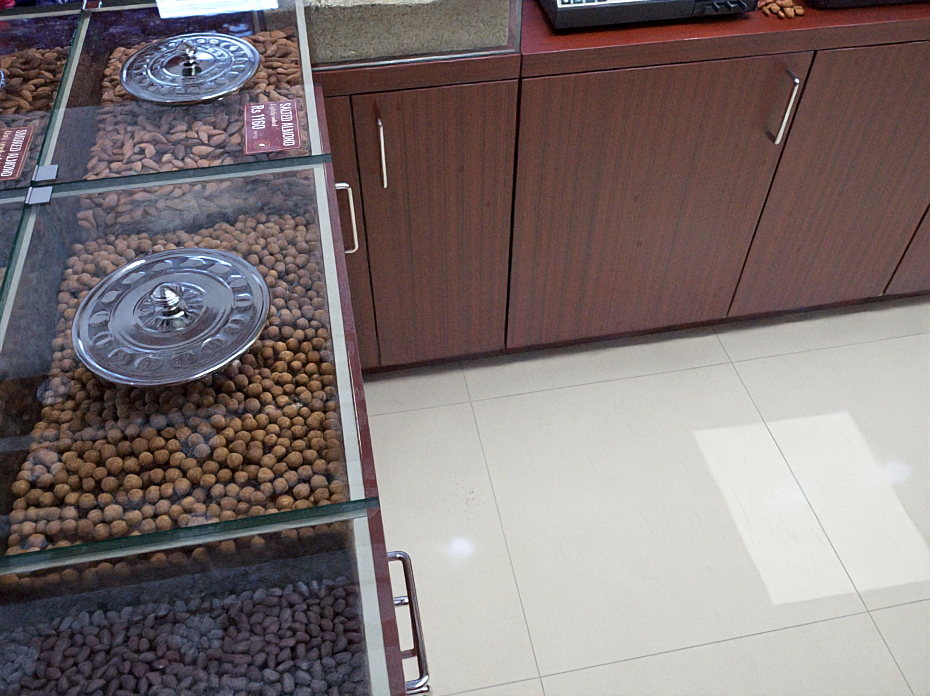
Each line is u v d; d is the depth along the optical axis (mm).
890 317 1993
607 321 1831
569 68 1348
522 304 1738
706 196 1613
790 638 1445
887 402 1811
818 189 1656
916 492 1652
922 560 1548
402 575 1528
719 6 1363
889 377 1861
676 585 1515
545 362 1891
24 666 546
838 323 1978
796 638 1445
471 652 1429
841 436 1748
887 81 1490
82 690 533
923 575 1527
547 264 1666
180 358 646
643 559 1551
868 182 1669
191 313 677
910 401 1813
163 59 971
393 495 1647
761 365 1886
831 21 1395
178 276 711
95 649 551
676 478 1675
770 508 1627
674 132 1484
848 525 1600
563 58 1333
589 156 1487
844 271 1860
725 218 1667
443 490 1655
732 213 1660
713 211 1646
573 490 1655
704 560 1549
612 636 1448
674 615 1475
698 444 1733
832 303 1998
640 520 1608
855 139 1578
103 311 681
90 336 665
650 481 1670
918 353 1912
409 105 1342
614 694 1379
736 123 1495
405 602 777
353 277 1592
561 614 1476
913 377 1861
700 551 1562
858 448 1726
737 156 1553
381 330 1715
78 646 559
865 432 1755
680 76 1400
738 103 1464
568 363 1889
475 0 1257
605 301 1781
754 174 1594
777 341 1937
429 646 1436
